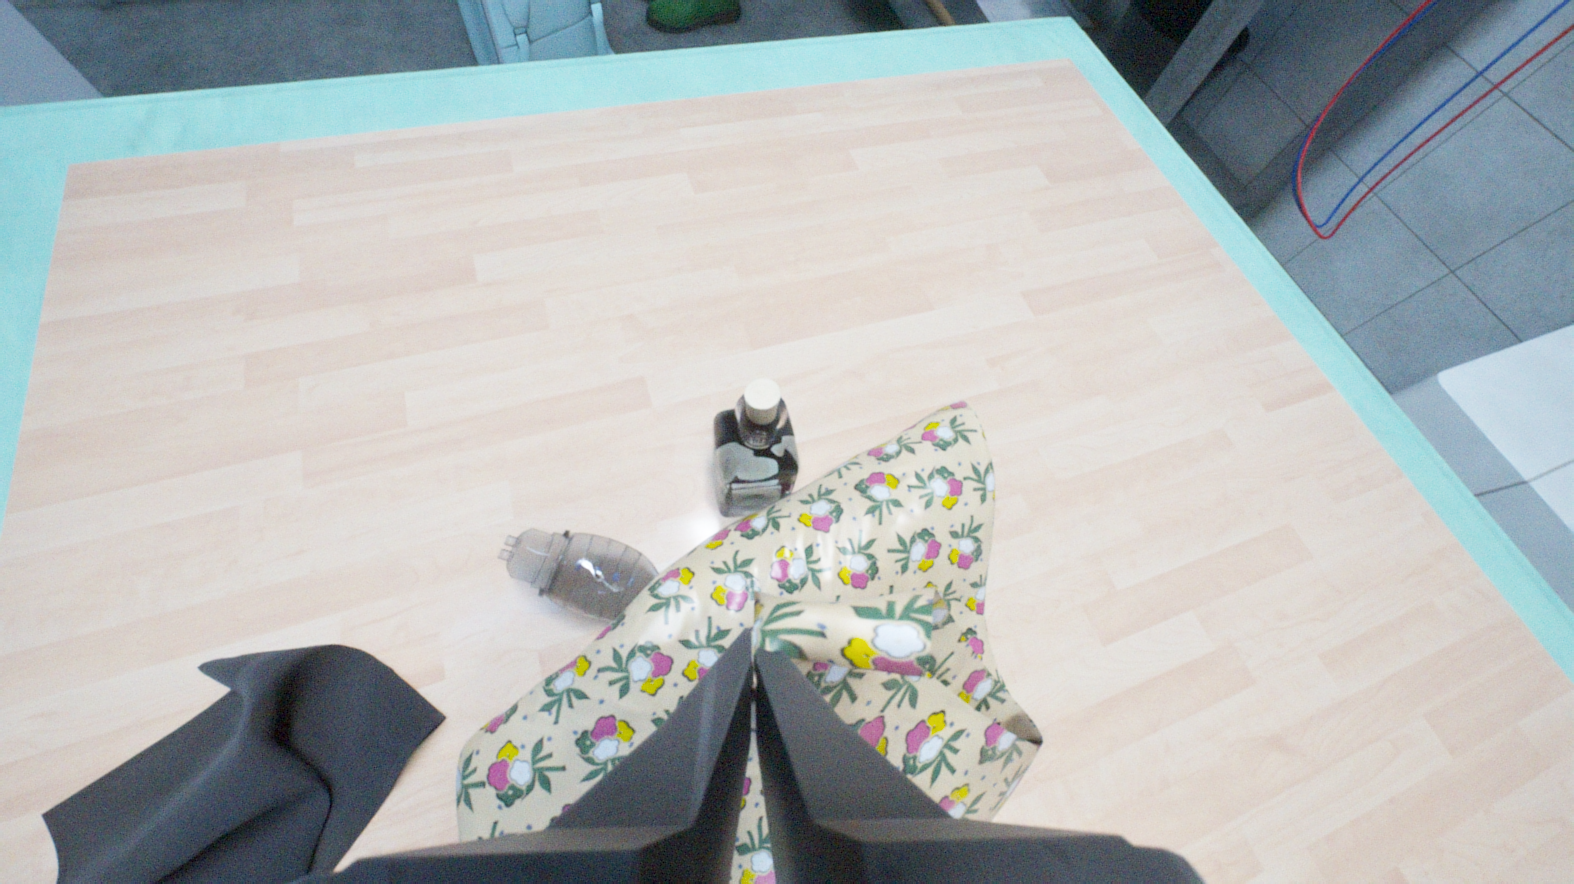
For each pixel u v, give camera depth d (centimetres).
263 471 29.2
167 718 24.4
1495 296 99.3
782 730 8.1
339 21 153.8
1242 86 126.5
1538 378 48.3
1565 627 34.7
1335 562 34.6
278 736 24.5
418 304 34.3
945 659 17.4
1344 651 32.2
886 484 27.5
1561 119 87.9
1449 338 106.1
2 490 27.4
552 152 40.8
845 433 34.2
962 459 28.3
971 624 29.4
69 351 30.5
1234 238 46.1
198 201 35.5
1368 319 116.6
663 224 39.3
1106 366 38.8
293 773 22.2
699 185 41.2
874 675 15.2
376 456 30.2
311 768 23.6
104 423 29.2
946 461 28.2
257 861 22.5
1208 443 37.1
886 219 42.1
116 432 29.1
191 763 23.6
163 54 141.2
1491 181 96.2
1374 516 36.3
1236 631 31.9
